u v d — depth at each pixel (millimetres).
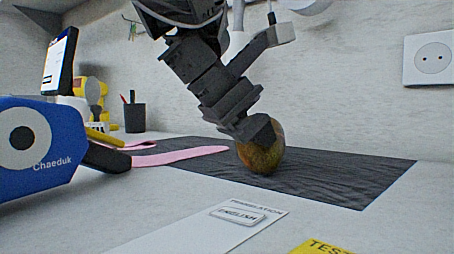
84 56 1342
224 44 418
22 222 256
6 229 242
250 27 722
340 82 588
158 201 306
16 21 1472
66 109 322
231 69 390
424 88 495
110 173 420
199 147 624
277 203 298
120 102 1160
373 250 204
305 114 644
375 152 555
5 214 275
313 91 628
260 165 389
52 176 309
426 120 497
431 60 475
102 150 386
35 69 1544
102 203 301
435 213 269
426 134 499
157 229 240
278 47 675
